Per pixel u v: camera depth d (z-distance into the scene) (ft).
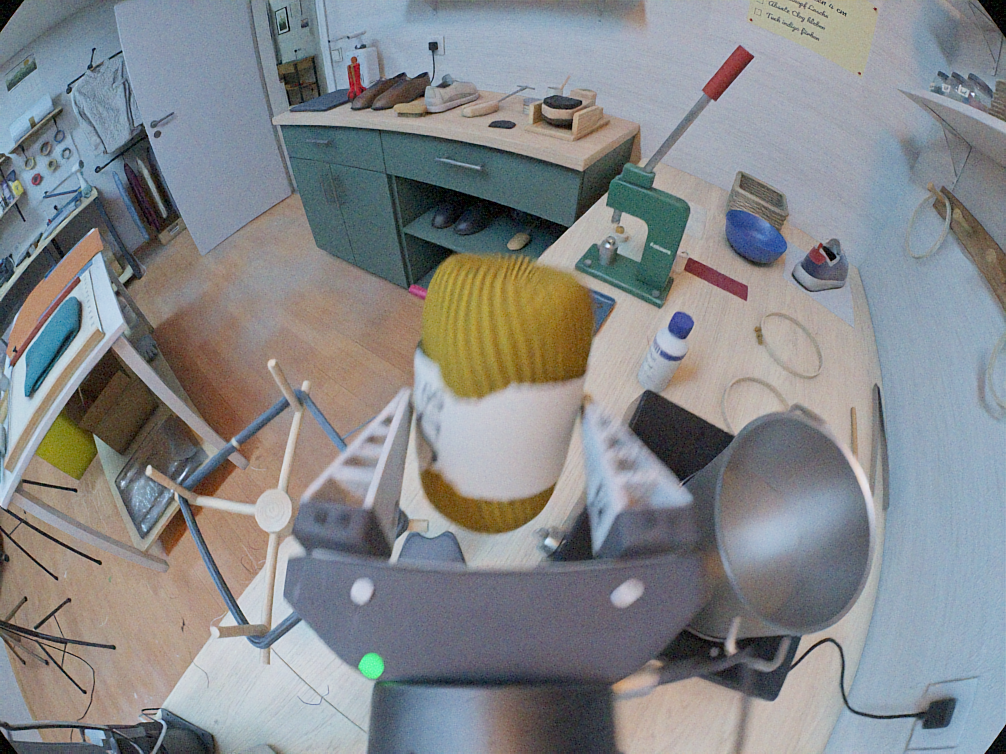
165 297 5.874
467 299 0.400
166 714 0.692
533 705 0.174
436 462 0.488
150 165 6.039
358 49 3.712
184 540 3.319
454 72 3.790
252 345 5.070
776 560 1.051
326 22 3.690
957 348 1.019
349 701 0.963
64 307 1.826
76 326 1.801
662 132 3.170
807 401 1.724
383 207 4.271
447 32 3.329
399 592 0.268
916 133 1.297
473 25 3.130
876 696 0.602
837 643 0.943
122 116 3.770
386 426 0.446
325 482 0.365
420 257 5.099
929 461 1.079
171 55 3.134
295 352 4.991
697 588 0.267
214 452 3.534
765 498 1.195
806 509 1.066
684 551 0.334
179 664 2.389
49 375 1.576
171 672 2.288
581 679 0.216
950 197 1.018
